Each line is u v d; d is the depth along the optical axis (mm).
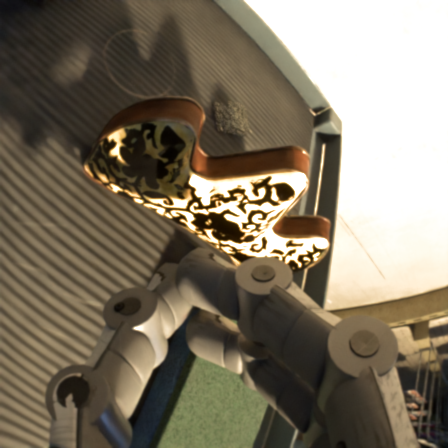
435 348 723
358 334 61
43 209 146
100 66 185
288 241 175
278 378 83
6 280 124
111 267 166
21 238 134
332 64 350
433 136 353
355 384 51
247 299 80
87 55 179
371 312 757
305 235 171
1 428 99
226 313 87
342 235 603
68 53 169
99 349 81
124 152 132
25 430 107
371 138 412
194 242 207
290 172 128
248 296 79
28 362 121
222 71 268
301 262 181
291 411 76
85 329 148
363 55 320
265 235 171
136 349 81
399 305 694
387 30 274
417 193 445
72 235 154
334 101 392
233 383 162
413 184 436
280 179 131
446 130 331
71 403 60
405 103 341
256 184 136
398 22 257
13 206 134
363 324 63
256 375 88
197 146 146
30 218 140
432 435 979
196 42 254
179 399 139
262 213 146
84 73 176
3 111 134
